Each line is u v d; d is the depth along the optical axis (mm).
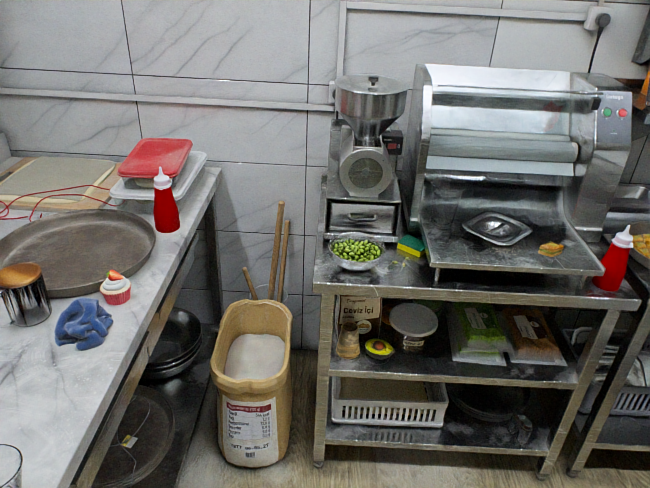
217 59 1725
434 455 1941
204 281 2207
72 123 1857
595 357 1547
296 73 1741
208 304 2271
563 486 1855
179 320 2106
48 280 1274
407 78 1738
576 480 1878
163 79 1765
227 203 2007
